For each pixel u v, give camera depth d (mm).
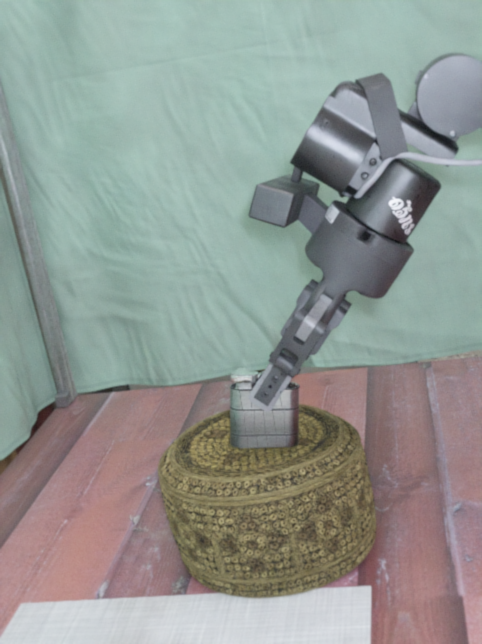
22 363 1216
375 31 1085
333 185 675
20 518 974
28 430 1191
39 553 897
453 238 1165
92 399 1282
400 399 1104
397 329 1200
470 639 672
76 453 1112
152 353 1275
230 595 768
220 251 1227
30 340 1260
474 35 1078
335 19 1085
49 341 1261
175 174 1194
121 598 792
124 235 1225
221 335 1265
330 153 655
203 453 789
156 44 1143
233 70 1143
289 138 1150
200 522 746
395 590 743
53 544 909
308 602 742
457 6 1074
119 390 1946
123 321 1280
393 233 670
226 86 1153
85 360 1299
